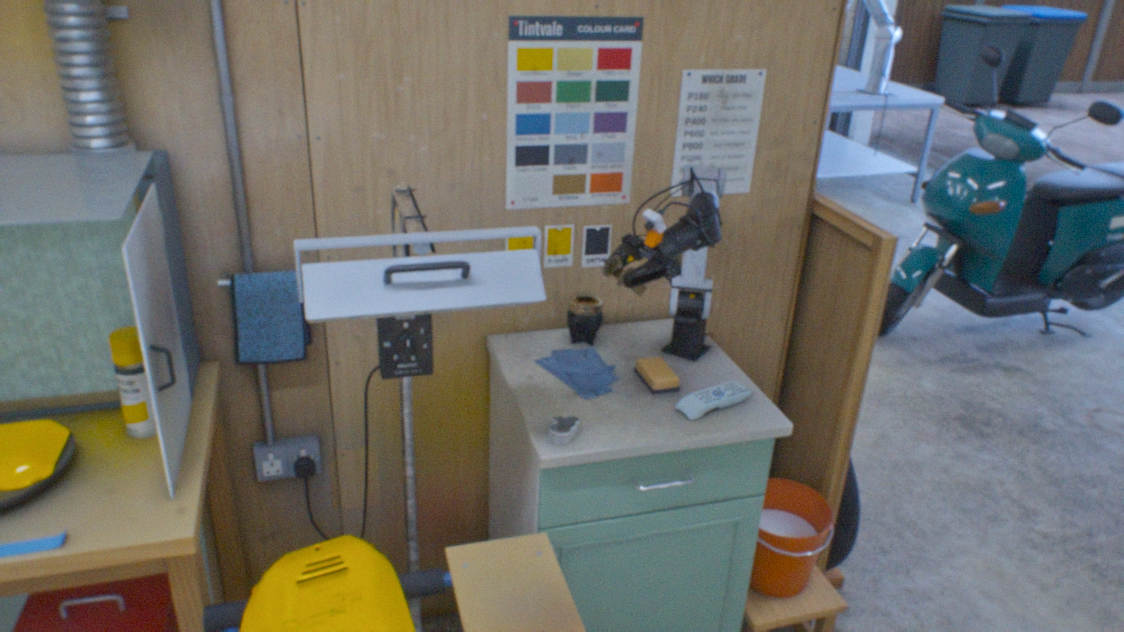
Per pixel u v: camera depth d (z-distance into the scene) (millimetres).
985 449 3318
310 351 1961
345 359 1995
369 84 1747
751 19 1917
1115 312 4567
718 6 1883
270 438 2000
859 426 3430
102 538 1357
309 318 1264
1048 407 3630
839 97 5633
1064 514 2970
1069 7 10124
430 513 2253
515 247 1993
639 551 1830
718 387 1817
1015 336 4246
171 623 1696
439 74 1777
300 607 1353
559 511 1720
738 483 1826
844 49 7554
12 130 1602
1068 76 10544
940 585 2625
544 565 1519
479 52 1781
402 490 2197
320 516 2161
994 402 3649
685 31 1886
